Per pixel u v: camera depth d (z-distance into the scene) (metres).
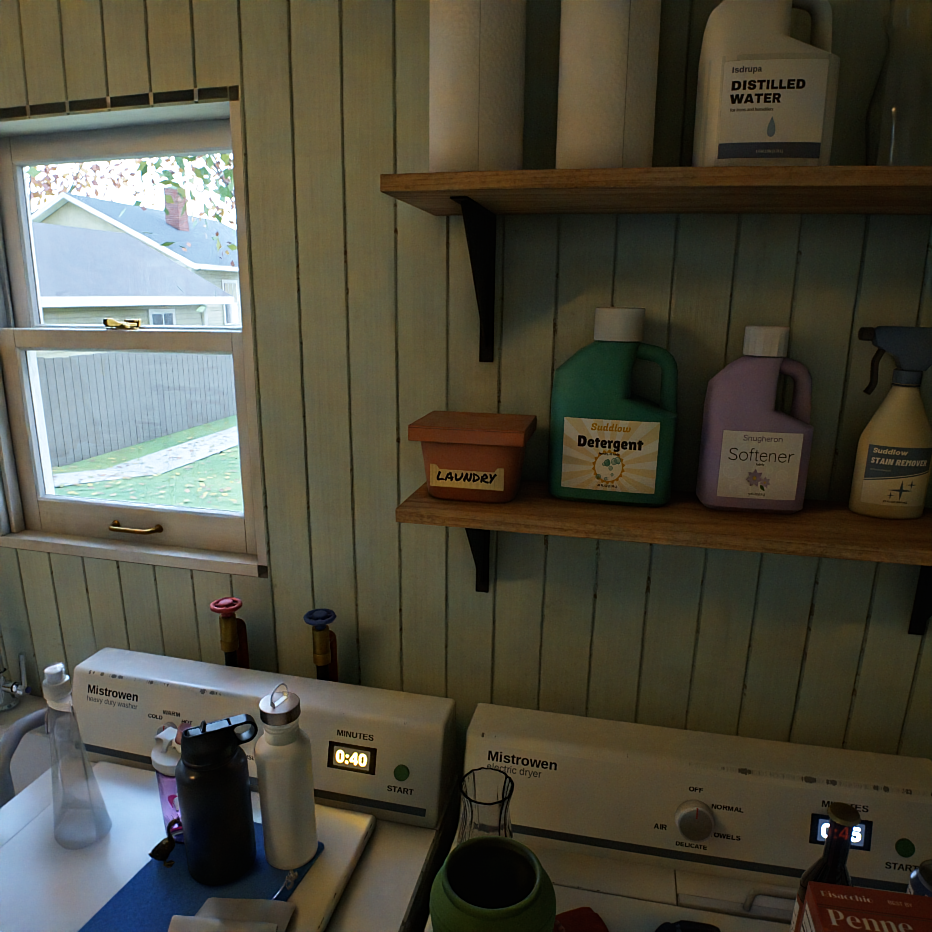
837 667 1.047
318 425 1.144
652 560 1.073
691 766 0.951
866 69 0.850
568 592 1.117
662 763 0.959
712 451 0.920
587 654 1.136
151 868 0.902
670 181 0.721
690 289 0.964
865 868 0.895
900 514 0.898
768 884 0.920
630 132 0.814
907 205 0.798
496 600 1.149
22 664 1.355
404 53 0.971
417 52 0.967
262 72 1.022
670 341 0.988
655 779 0.959
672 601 1.081
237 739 0.879
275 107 1.031
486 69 0.814
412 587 1.179
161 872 0.896
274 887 0.879
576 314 1.008
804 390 0.902
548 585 1.122
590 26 0.791
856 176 0.680
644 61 0.800
